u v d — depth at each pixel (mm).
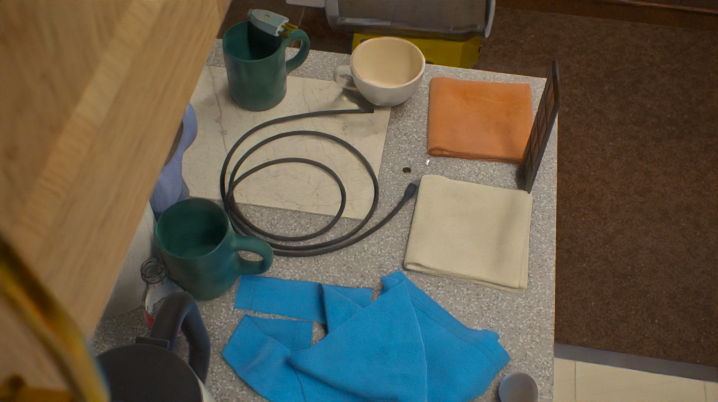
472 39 2333
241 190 1011
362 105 1105
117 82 318
